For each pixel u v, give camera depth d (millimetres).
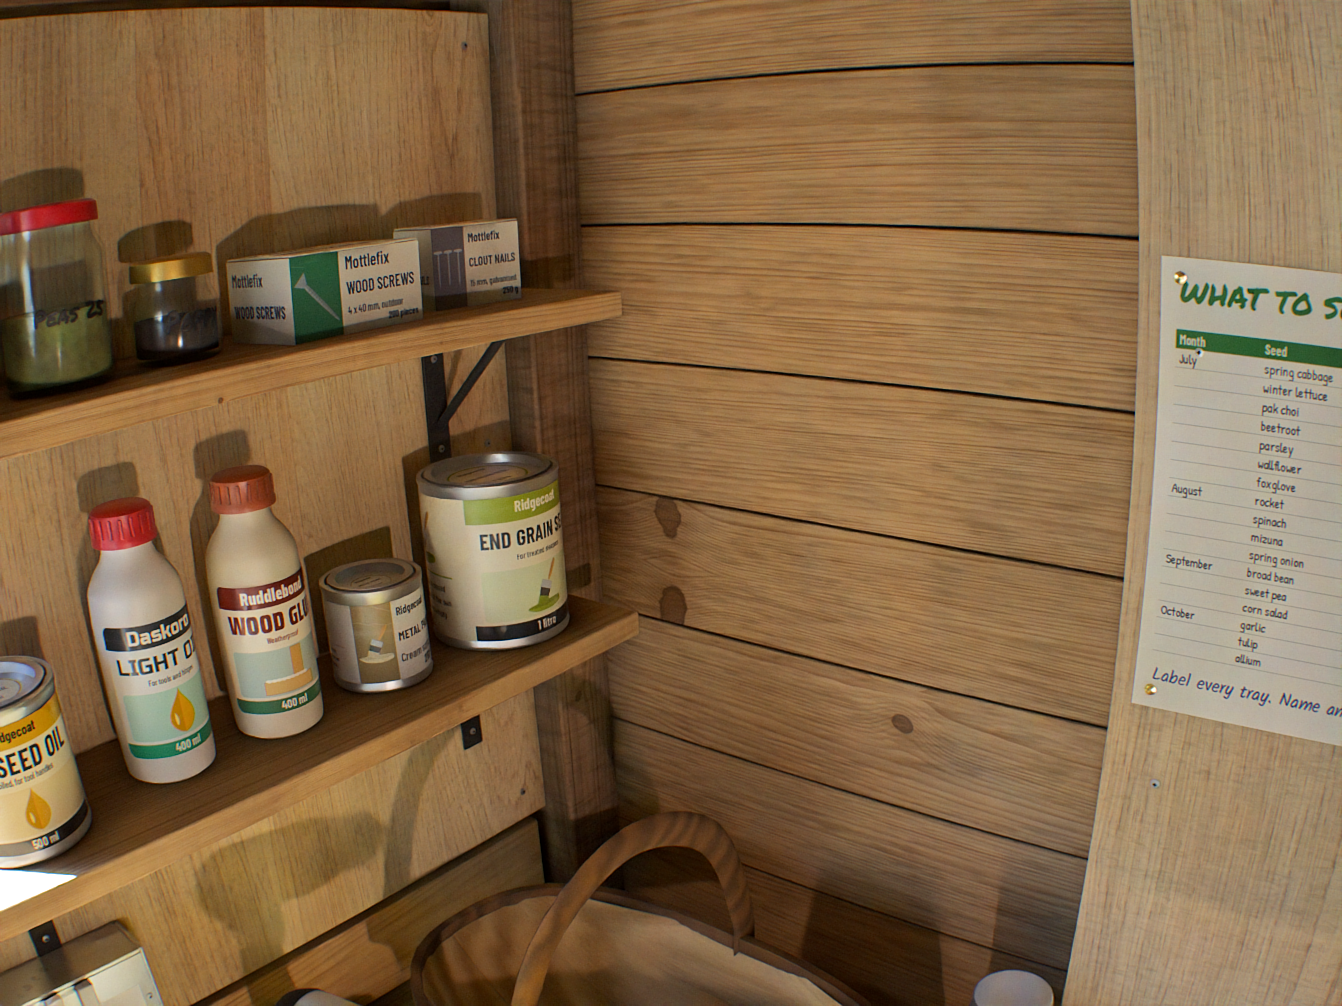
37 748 561
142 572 635
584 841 1112
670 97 893
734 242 893
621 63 914
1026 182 730
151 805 639
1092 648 786
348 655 791
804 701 965
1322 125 524
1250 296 579
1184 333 611
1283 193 551
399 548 919
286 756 707
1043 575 798
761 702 995
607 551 1066
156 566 645
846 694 935
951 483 828
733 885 843
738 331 913
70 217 547
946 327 798
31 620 662
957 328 793
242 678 711
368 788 923
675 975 887
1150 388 634
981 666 848
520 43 890
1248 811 649
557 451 1005
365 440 875
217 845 803
